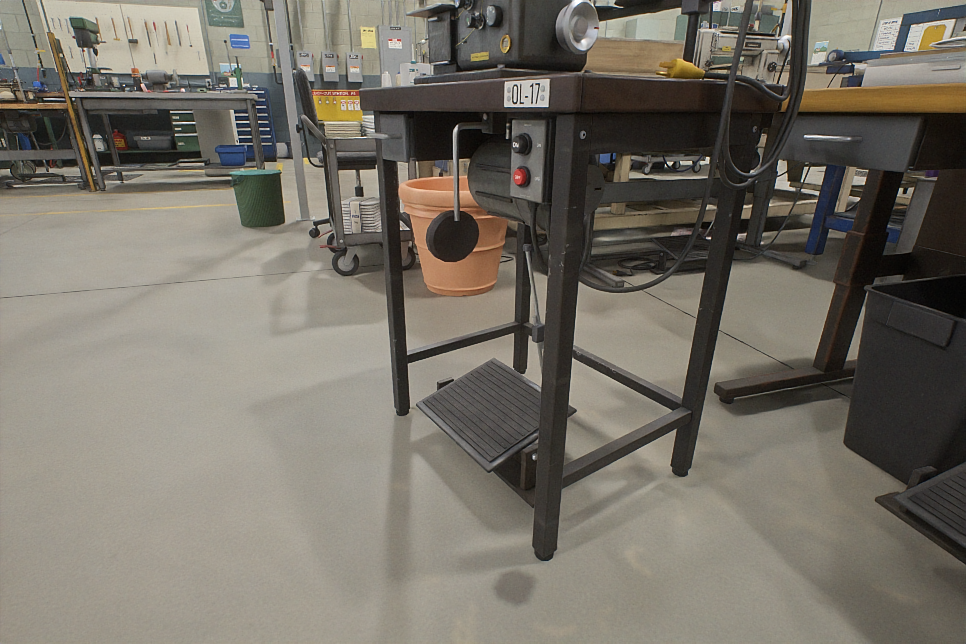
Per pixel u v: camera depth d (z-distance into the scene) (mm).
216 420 1276
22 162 5399
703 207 744
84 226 3370
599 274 2281
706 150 2393
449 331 1791
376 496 1027
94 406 1334
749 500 1019
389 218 1102
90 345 1677
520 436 1034
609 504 1008
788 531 944
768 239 3083
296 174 3459
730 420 1282
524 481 1016
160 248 2845
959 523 841
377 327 1822
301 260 2627
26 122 4694
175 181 5469
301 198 3525
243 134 7210
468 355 1617
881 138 872
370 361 1576
